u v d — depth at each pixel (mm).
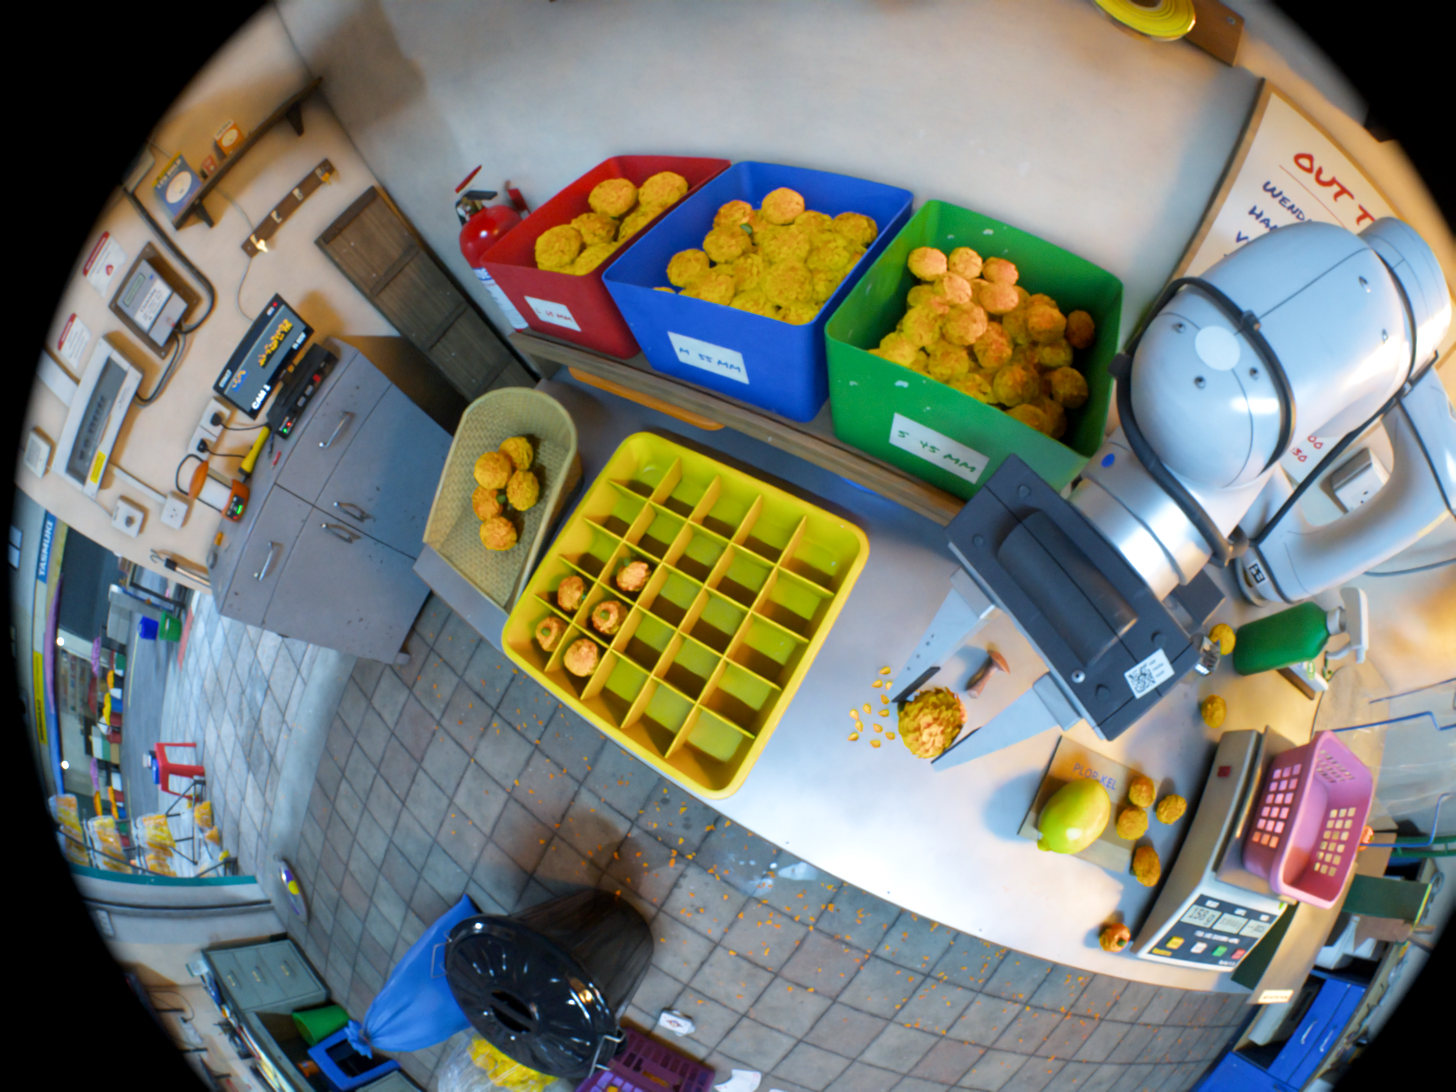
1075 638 175
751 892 1153
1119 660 168
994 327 414
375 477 1056
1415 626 234
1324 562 181
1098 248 350
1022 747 473
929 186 404
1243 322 85
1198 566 153
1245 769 340
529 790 1288
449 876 1208
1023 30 169
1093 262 370
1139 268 336
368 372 882
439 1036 676
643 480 618
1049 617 188
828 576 554
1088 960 370
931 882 439
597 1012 653
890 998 1000
